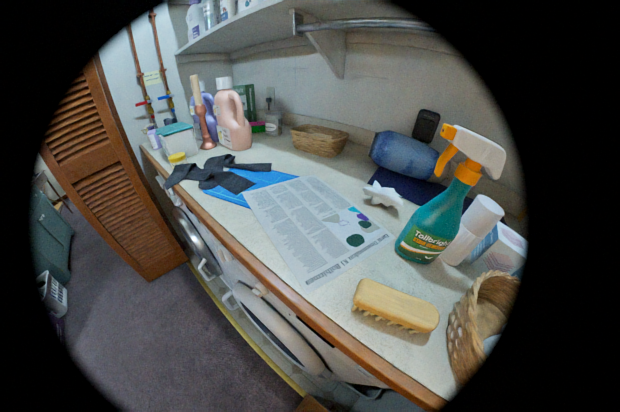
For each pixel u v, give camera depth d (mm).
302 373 771
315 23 308
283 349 654
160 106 829
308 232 324
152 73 690
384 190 357
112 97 615
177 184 468
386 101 555
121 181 726
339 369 365
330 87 677
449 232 201
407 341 177
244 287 529
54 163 448
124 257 914
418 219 226
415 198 401
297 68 718
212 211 375
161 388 662
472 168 148
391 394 466
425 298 216
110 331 847
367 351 176
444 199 192
